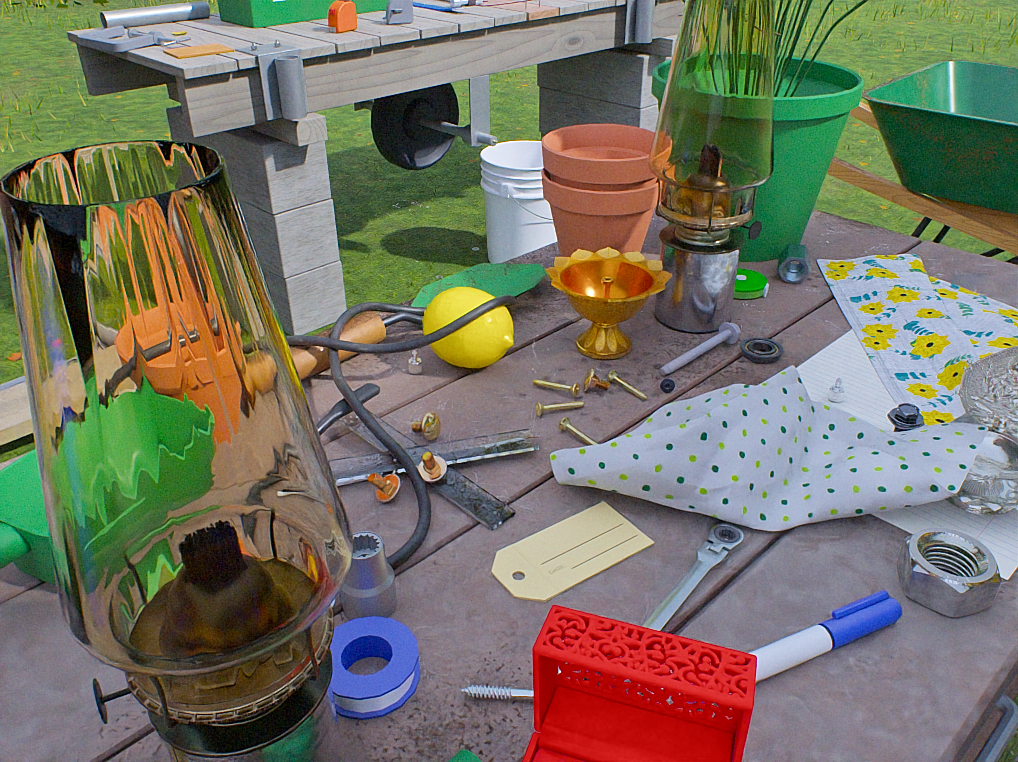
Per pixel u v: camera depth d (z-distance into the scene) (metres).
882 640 0.464
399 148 2.898
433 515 0.552
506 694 0.428
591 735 0.383
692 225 0.706
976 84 2.655
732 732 0.383
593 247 0.821
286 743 0.333
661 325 0.772
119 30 2.291
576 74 3.456
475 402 0.665
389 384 0.687
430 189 3.669
